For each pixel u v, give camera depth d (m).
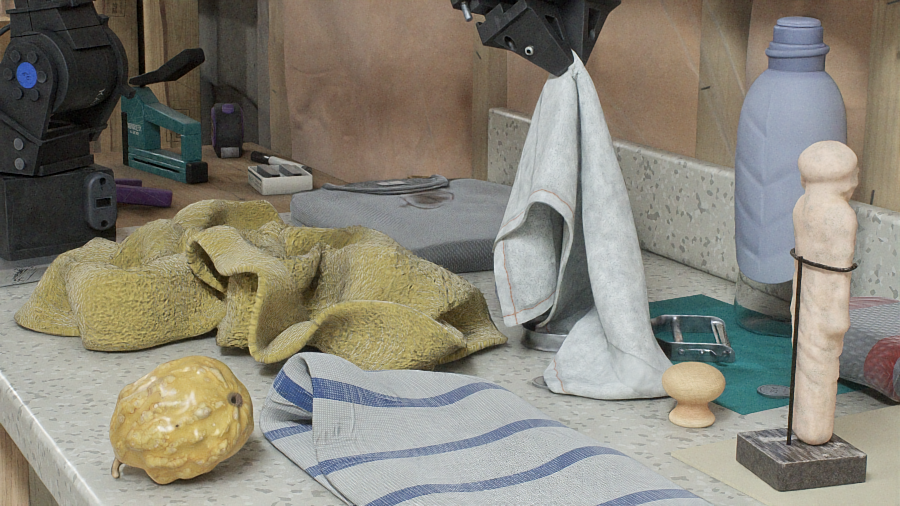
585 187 1.019
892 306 1.048
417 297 1.045
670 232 1.355
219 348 1.095
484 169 1.696
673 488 0.831
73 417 0.953
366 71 1.943
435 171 1.794
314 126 2.107
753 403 0.989
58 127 1.306
